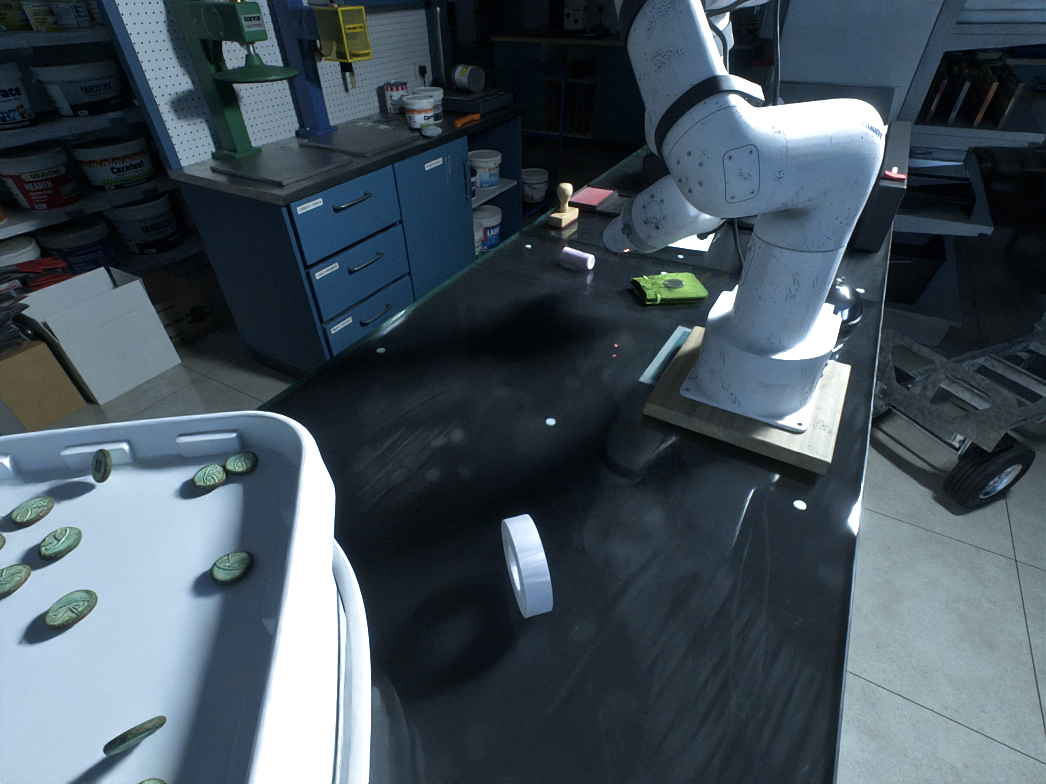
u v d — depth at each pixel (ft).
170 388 7.697
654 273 2.909
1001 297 9.340
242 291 7.161
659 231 2.148
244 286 7.066
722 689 1.236
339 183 6.253
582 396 2.084
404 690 1.245
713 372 1.852
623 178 4.220
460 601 1.415
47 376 6.932
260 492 0.869
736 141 1.281
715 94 1.287
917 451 6.471
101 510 0.846
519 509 1.652
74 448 0.905
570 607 1.397
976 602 4.958
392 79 8.880
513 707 1.212
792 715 1.193
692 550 1.527
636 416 1.986
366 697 0.942
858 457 1.804
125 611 0.712
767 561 1.496
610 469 1.778
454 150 7.937
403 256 7.655
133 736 0.554
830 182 1.390
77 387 7.494
